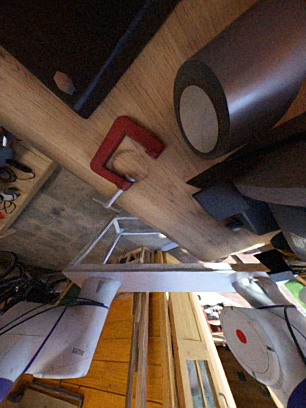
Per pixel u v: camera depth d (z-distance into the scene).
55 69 0.109
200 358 0.791
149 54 0.118
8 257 1.788
